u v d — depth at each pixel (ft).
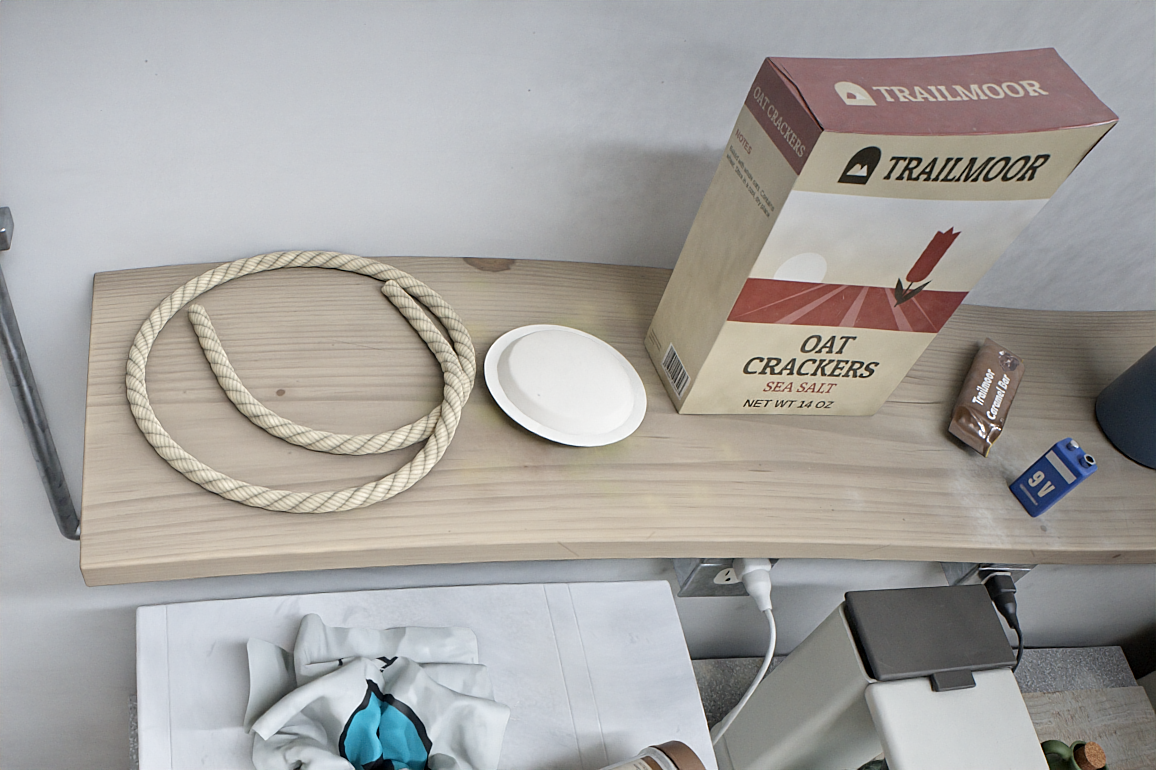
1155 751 3.317
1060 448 1.406
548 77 1.294
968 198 1.083
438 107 1.355
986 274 1.669
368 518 1.451
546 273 1.682
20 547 2.539
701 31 1.205
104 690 3.469
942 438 1.582
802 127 1.005
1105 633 3.595
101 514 1.447
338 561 1.462
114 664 3.277
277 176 1.486
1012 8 1.193
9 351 1.744
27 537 2.498
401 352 1.584
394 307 1.627
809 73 1.024
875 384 1.489
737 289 1.262
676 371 1.519
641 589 2.485
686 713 2.355
